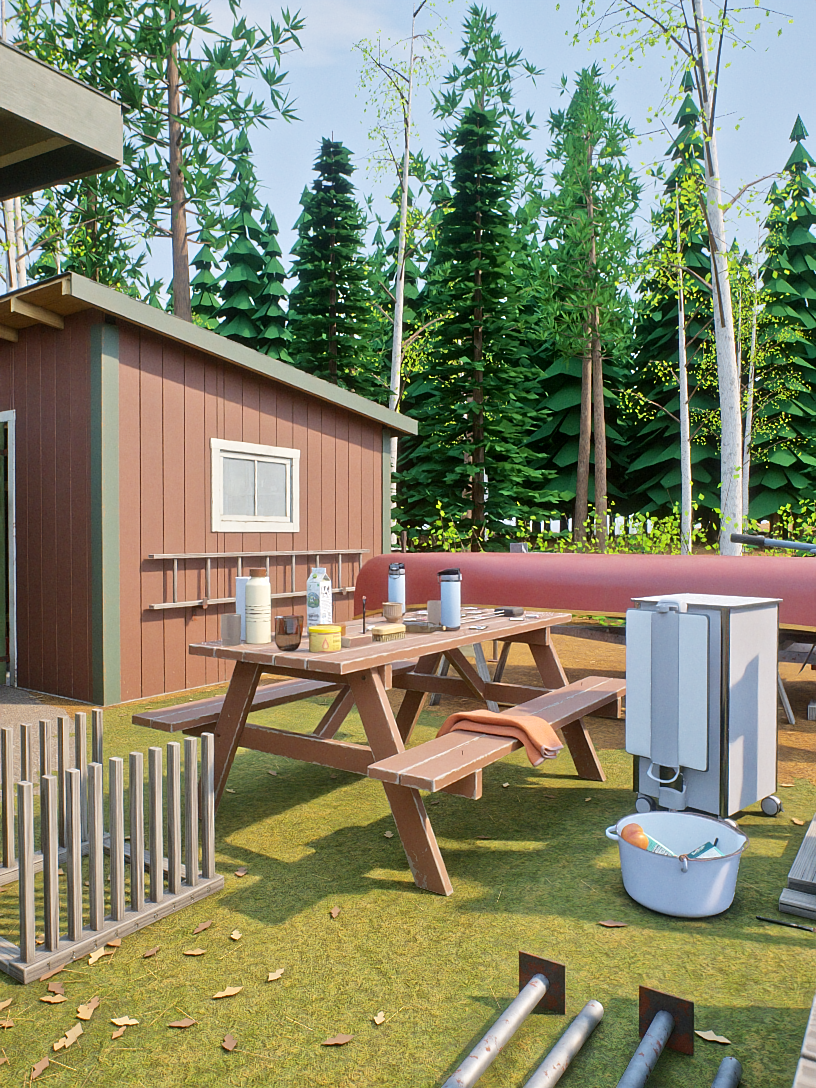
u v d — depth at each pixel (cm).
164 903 225.1
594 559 457.9
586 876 252.3
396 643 277.5
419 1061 162.7
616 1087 145.6
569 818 304.7
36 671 555.6
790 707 462.7
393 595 365.3
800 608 395.4
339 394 671.9
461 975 195.1
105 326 504.5
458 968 198.3
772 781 306.3
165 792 335.6
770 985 189.8
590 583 445.2
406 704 412.3
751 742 293.5
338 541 706.3
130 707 503.1
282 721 465.6
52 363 538.8
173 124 1369.1
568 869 257.7
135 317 500.0
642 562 440.0
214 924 220.9
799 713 483.8
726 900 224.3
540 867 259.4
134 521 526.2
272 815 308.1
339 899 236.5
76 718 270.6
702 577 416.6
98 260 1504.8
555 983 179.6
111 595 510.0
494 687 377.4
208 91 1273.2
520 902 234.4
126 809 314.4
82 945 202.7
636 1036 170.6
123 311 492.6
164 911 224.6
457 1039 169.9
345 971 197.0
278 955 204.5
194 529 569.0
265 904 233.2
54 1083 155.4
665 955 204.1
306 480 669.8
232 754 295.6
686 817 253.8
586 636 615.7
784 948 207.0
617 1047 167.0
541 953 205.4
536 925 220.4
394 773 224.1
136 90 1335.4
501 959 202.6
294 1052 165.6
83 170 194.9
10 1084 154.9
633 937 213.4
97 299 477.1
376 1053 165.3
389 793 250.5
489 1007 181.7
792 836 284.9
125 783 347.7
